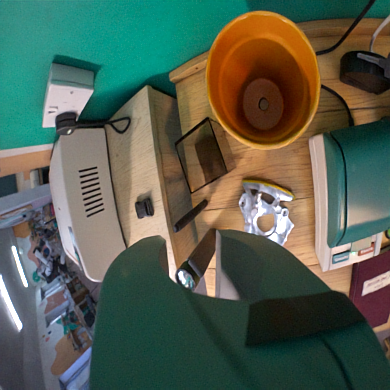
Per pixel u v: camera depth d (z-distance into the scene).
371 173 0.097
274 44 0.144
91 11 0.091
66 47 0.109
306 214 0.242
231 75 0.194
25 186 1.339
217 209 0.325
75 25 0.093
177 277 0.225
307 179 0.231
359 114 0.156
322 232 0.188
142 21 0.142
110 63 0.190
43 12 0.053
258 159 0.268
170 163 0.356
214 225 0.334
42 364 1.489
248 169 0.280
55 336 2.427
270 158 0.257
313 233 0.239
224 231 0.102
